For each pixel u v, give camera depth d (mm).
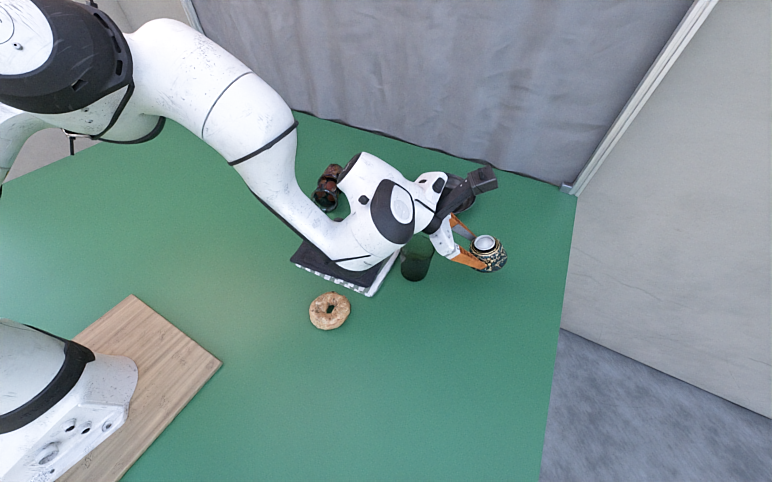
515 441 476
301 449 468
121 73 262
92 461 449
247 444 473
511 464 455
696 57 648
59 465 439
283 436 480
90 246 765
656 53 639
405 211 414
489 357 568
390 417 499
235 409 507
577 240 1110
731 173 752
